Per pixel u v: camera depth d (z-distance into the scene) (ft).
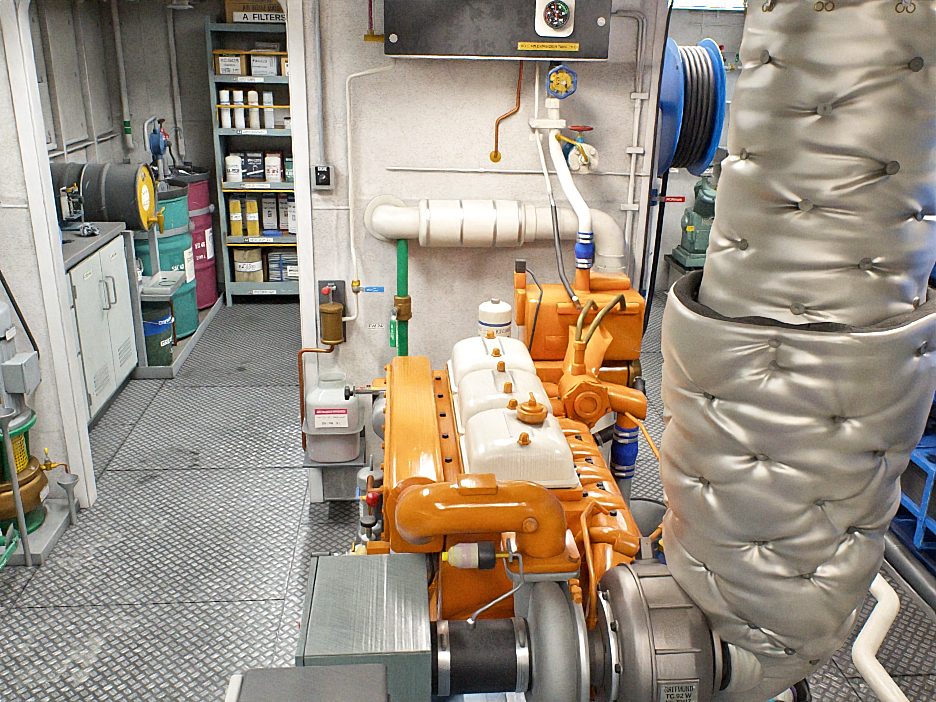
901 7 3.501
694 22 20.151
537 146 10.297
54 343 10.611
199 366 16.431
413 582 4.877
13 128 9.750
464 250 10.659
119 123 19.870
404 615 4.594
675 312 4.319
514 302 9.076
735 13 20.077
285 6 9.550
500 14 8.989
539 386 7.224
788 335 3.879
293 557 10.460
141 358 15.656
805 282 3.890
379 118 10.038
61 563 10.209
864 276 3.844
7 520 10.420
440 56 9.095
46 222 10.119
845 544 4.319
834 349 3.796
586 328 8.652
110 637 8.969
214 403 14.780
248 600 9.617
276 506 11.556
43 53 15.979
